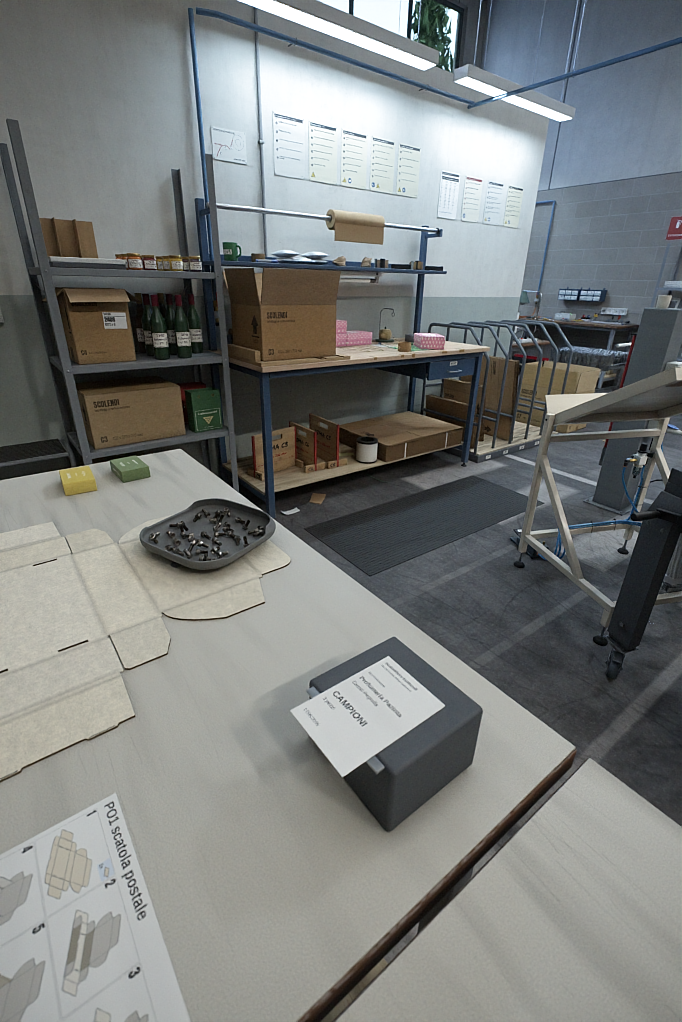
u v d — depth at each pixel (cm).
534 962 32.2
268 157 273.6
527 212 416.9
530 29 678.8
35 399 247.0
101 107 222.1
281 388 331.6
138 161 237.7
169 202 251.9
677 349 270.4
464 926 33.9
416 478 349.0
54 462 262.6
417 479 347.3
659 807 131.4
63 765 44.3
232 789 42.6
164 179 247.0
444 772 41.8
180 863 37.2
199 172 255.4
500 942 33.1
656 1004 30.5
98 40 213.4
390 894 35.6
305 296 241.0
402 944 102.9
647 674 176.7
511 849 38.6
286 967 31.7
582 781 44.1
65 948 32.3
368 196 320.0
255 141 266.5
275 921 33.9
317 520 284.2
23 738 46.5
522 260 435.0
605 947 33.0
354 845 38.6
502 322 410.0
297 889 35.7
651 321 264.9
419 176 338.3
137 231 247.9
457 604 212.7
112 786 42.6
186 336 240.3
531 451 412.3
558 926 34.0
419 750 38.2
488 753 46.5
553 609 211.0
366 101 296.4
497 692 53.5
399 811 39.0
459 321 413.8
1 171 209.5
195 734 47.7
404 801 38.9
